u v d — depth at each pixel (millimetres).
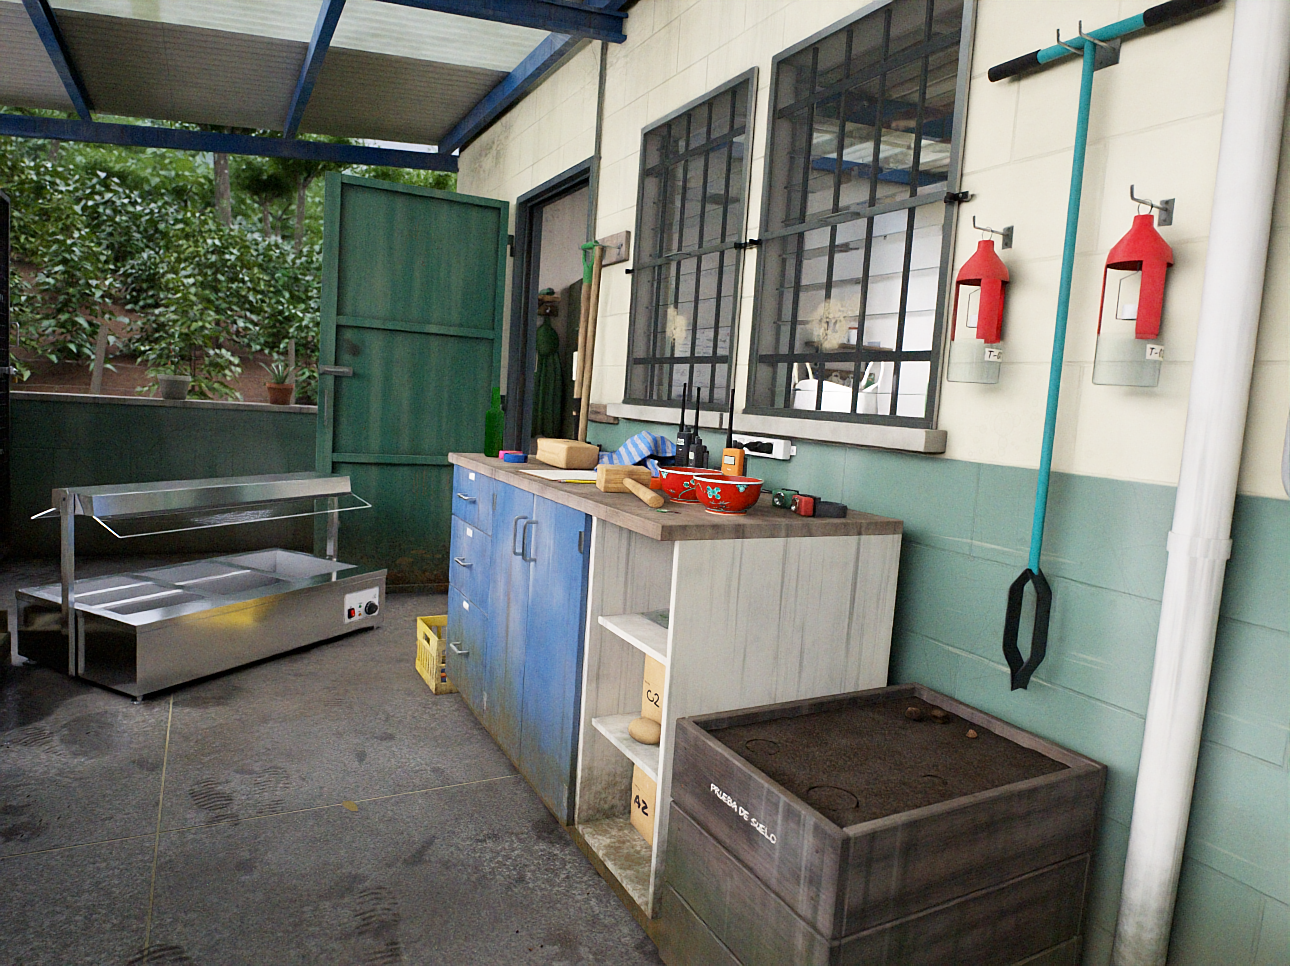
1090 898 1437
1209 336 1203
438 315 4070
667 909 1457
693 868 1382
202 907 1615
